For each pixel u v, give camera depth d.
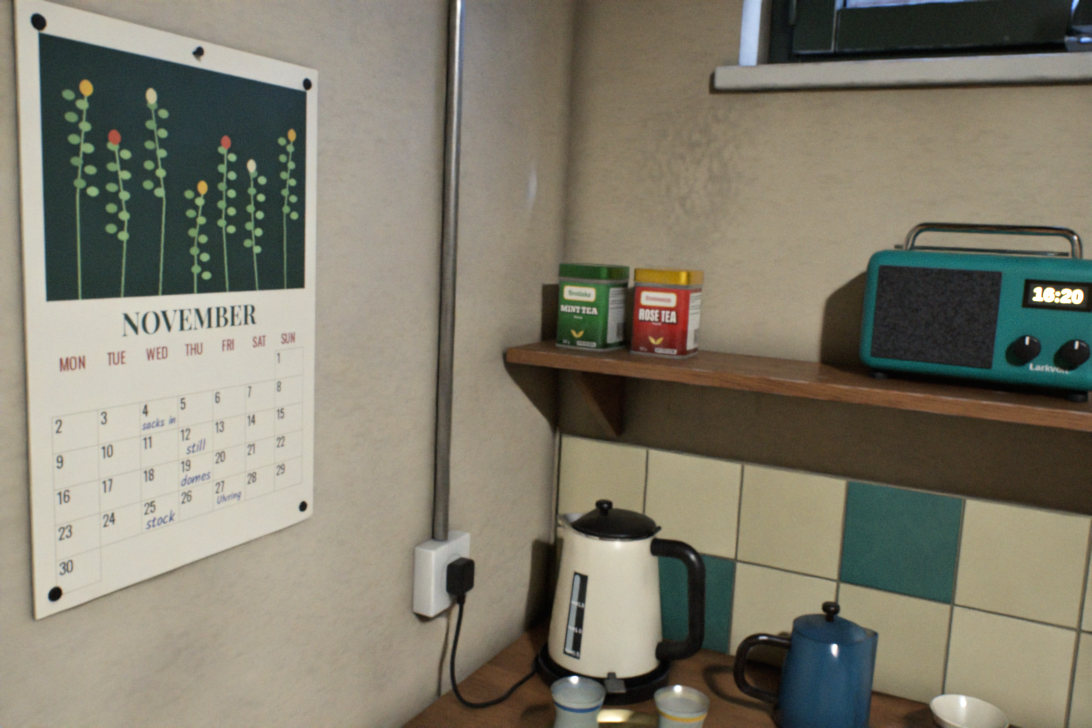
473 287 1.195
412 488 1.118
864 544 1.250
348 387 0.990
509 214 1.258
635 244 1.366
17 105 0.635
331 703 1.021
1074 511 1.141
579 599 1.211
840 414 1.257
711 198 1.307
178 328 0.773
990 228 1.069
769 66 1.234
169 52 0.737
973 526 1.185
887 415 1.230
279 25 0.848
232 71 0.796
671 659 1.227
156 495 0.771
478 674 1.264
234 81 0.799
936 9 1.264
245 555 0.879
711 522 1.345
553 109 1.339
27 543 0.679
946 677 1.220
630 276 1.375
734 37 1.270
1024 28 1.219
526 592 1.425
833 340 1.251
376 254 1.009
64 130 0.665
